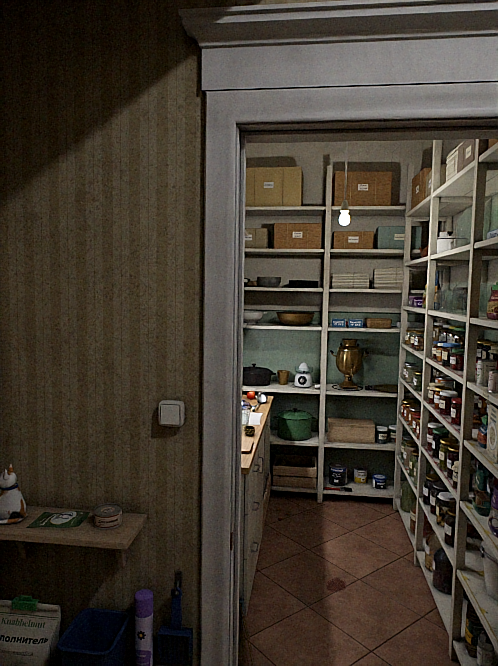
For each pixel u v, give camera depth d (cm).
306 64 123.4
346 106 123.3
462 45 118.7
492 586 205.0
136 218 133.2
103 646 141.2
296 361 427.1
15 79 134.1
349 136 130.8
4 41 133.6
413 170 366.0
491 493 218.6
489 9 113.7
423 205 320.6
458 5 114.5
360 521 368.7
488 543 188.8
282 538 341.7
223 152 127.8
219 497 135.5
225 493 134.8
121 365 137.0
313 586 287.0
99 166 133.3
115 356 137.0
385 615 262.4
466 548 245.8
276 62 124.2
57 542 126.2
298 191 383.4
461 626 239.7
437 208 291.0
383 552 325.5
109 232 134.4
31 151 135.2
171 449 137.3
